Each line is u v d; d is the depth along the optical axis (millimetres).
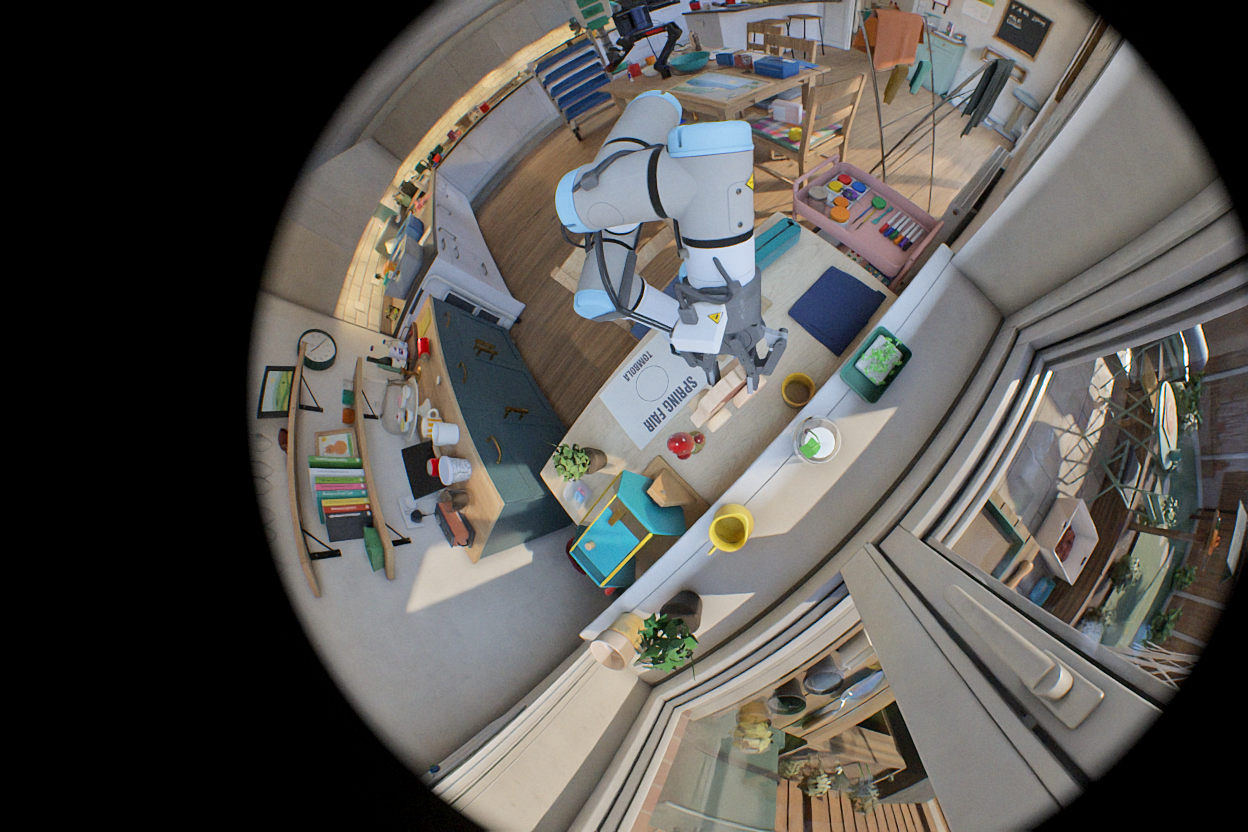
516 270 1733
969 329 482
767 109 1218
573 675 323
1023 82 883
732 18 1249
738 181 167
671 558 469
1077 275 256
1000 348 426
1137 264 114
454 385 764
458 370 835
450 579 484
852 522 456
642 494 564
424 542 475
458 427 692
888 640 195
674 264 1590
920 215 746
